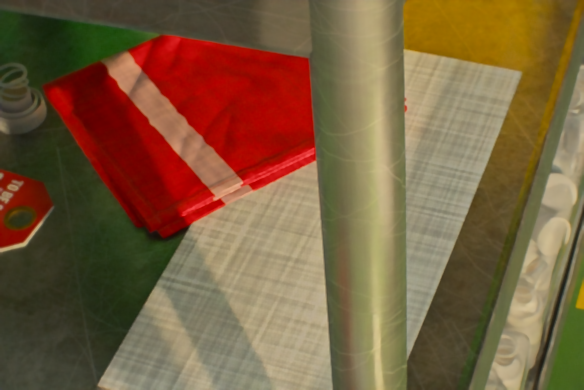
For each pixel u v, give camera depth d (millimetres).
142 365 695
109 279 741
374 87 354
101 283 739
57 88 848
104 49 884
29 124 828
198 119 822
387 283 407
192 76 851
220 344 702
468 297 716
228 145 802
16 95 819
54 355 705
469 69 844
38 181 798
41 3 373
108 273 744
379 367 433
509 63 849
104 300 730
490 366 706
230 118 820
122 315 722
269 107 823
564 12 883
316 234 753
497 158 789
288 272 734
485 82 835
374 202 382
